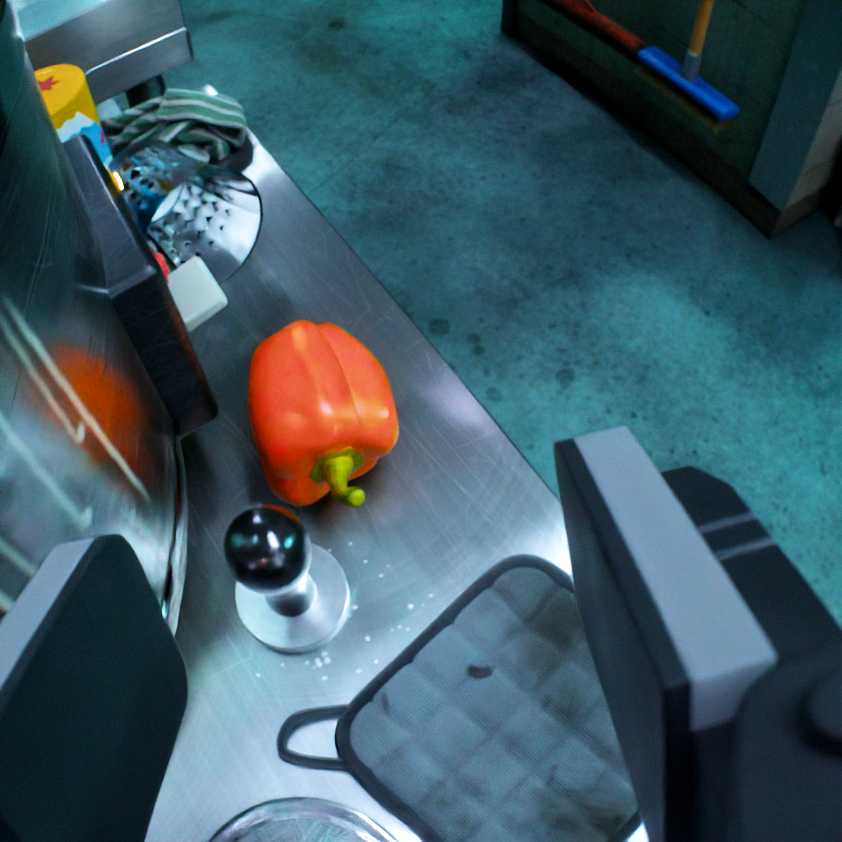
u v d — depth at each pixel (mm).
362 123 1794
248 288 499
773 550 52
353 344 400
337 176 1695
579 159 1716
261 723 361
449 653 365
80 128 460
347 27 2041
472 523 414
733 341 1449
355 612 390
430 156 1723
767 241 1589
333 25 2050
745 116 1449
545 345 1448
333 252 512
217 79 1927
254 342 476
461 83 1875
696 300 1501
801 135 1330
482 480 426
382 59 1942
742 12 1279
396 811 330
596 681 360
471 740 345
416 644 371
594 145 1744
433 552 406
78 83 447
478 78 1887
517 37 1987
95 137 482
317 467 388
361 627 386
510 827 326
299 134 1780
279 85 1894
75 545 71
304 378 377
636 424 1359
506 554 404
